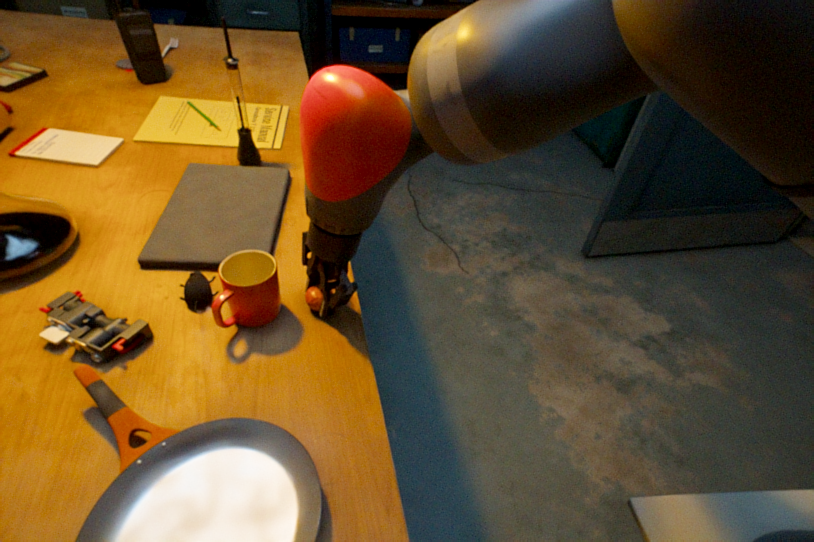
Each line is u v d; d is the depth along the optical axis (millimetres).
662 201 2083
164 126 1136
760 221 2289
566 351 1814
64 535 542
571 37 393
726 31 260
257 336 742
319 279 790
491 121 417
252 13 2764
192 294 755
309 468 586
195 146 1102
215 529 550
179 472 589
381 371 1668
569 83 402
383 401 1585
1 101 1092
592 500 1430
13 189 932
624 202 2021
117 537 539
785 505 647
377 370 1669
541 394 1667
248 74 1395
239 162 1076
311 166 583
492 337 1826
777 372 1849
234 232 878
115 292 779
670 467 1531
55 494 568
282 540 547
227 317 763
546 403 1643
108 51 1387
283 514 565
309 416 655
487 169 2698
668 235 2223
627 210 2057
